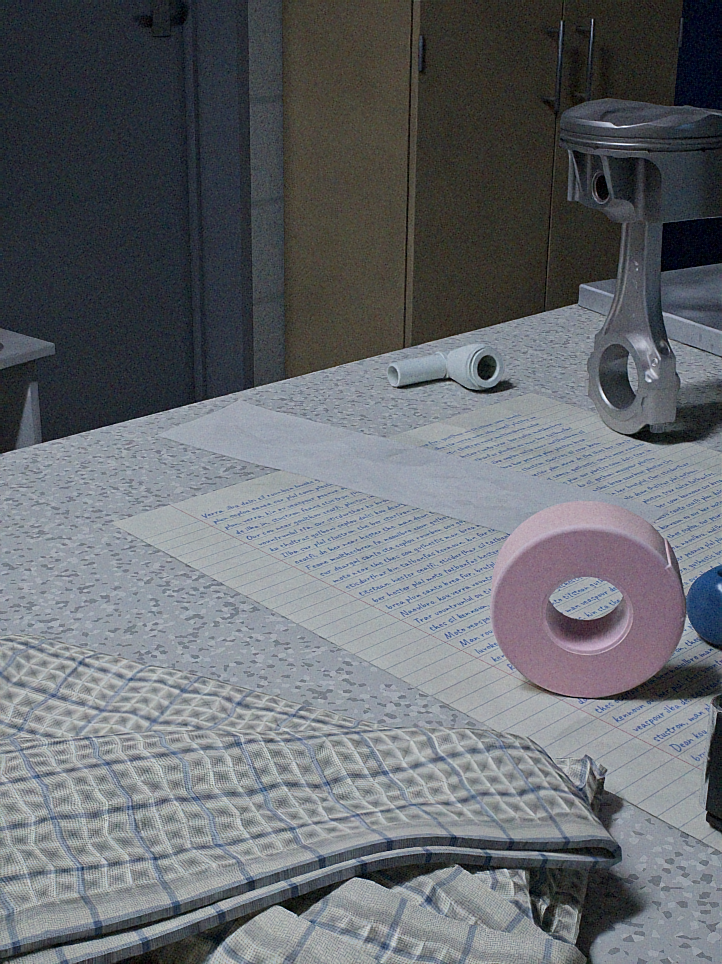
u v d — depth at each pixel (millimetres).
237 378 3024
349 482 718
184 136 2927
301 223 2917
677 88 4017
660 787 472
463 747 423
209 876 354
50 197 2755
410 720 511
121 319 2948
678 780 476
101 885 347
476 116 2717
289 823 381
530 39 2759
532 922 366
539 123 2845
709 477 732
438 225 2730
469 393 857
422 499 698
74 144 2758
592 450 766
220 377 3068
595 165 739
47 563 629
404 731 428
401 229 2708
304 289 2962
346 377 883
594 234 3066
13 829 362
